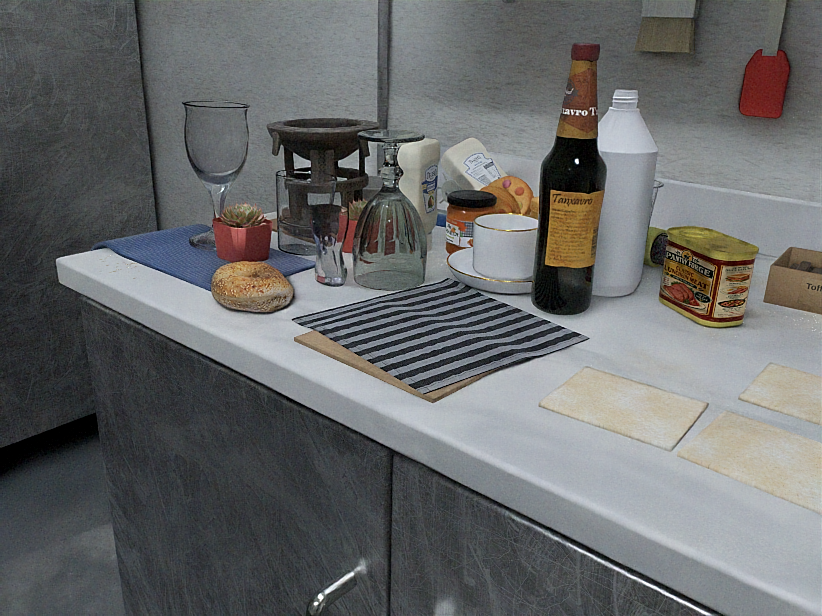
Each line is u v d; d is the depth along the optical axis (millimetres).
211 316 779
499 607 589
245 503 812
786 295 841
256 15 1631
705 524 474
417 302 829
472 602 609
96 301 941
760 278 940
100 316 932
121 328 902
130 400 937
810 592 419
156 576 1025
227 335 735
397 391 633
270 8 1596
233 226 916
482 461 544
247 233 911
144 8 1903
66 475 2053
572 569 530
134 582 1084
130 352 903
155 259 942
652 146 811
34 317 1888
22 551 1761
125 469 1002
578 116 733
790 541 460
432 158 966
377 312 785
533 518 527
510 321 783
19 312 1856
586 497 498
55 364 1962
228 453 809
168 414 879
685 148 1092
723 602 443
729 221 1053
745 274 763
